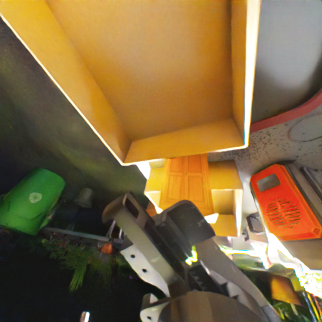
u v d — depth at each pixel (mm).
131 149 288
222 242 498
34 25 151
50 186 2096
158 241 79
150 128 272
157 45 173
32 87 1081
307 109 178
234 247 760
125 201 77
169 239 80
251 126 194
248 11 103
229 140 190
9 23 130
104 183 2094
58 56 172
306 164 260
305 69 163
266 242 482
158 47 174
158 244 79
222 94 198
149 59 186
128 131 290
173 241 80
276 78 175
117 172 1765
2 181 3234
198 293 66
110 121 248
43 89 1072
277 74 172
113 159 1569
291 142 234
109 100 245
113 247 2029
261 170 292
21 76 1029
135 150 279
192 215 82
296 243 198
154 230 78
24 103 1227
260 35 150
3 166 2495
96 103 222
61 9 167
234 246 747
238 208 317
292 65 162
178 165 256
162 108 234
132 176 1757
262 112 208
